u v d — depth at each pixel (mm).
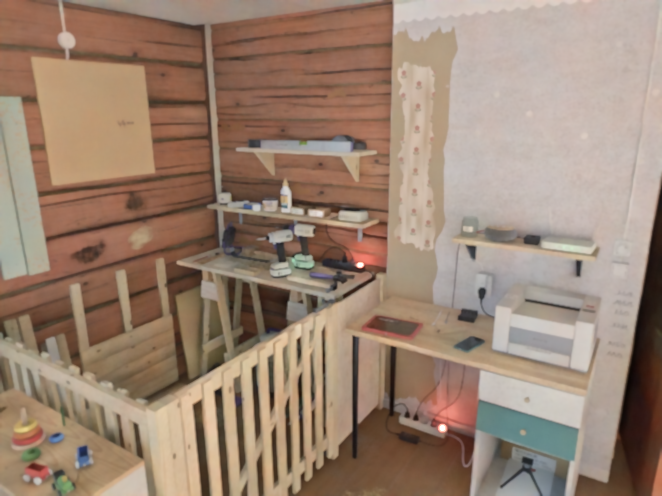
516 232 2270
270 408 3032
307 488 2384
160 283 3115
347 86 2726
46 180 2457
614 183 2100
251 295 3505
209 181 3371
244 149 2956
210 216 3425
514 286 2302
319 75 2793
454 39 2314
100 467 1516
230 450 1847
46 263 2499
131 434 1678
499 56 2227
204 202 3368
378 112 2654
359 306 2611
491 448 2421
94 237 2717
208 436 1734
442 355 2131
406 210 2651
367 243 2882
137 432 2811
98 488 1431
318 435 2397
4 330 2391
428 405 2866
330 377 2416
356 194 2846
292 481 2279
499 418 2058
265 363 1954
